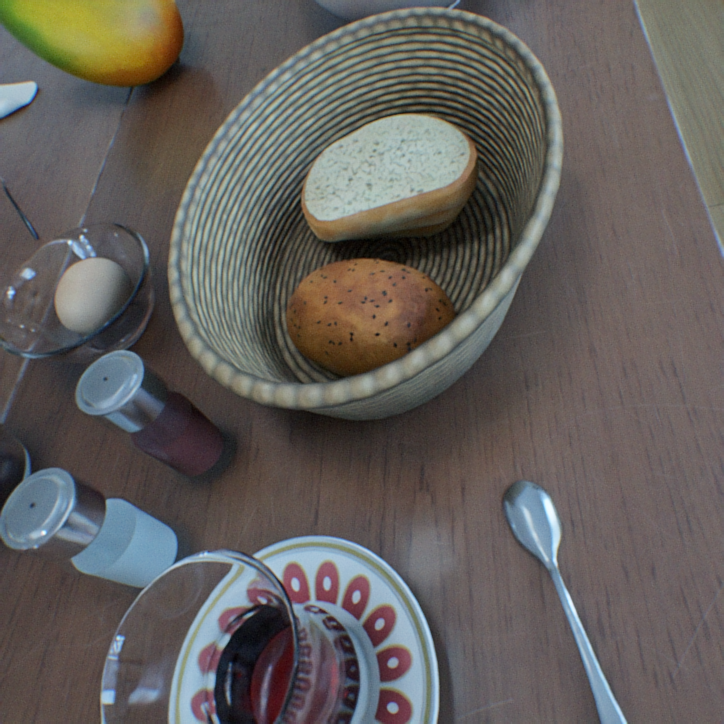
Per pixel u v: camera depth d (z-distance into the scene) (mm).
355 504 288
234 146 356
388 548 273
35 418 379
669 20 1553
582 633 229
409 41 367
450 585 257
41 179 529
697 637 225
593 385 286
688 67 1448
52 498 234
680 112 1382
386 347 283
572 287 318
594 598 240
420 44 365
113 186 493
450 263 343
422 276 301
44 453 362
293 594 264
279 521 295
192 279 305
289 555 267
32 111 600
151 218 456
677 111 1386
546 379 294
